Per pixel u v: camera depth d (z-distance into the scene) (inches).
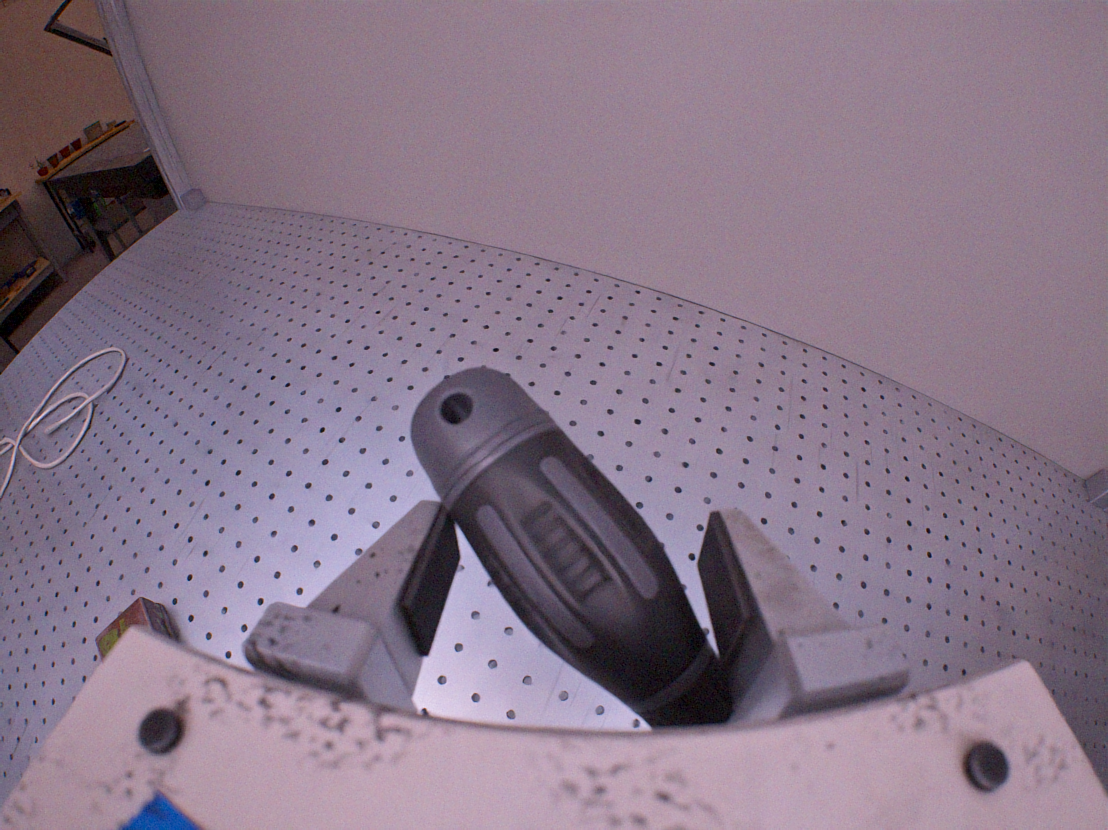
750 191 13.53
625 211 16.38
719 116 11.94
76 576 9.78
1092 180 6.12
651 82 11.93
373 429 14.14
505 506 3.15
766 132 11.65
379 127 17.08
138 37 14.66
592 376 15.73
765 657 2.33
